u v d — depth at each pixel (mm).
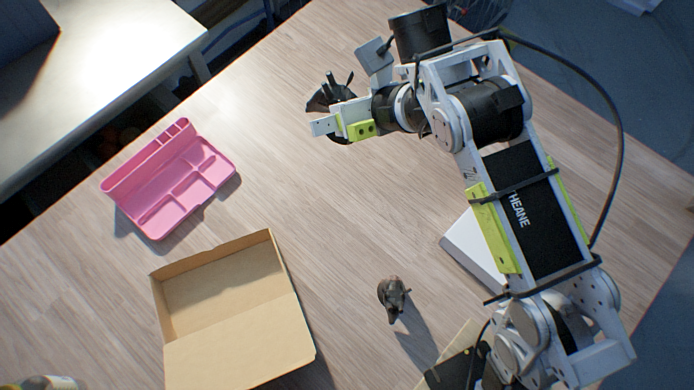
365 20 1132
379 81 548
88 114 983
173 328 830
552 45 2190
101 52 1051
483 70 452
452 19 2023
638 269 879
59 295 854
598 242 901
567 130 1005
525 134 407
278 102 1032
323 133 561
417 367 806
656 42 2202
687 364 1608
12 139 957
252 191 942
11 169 928
